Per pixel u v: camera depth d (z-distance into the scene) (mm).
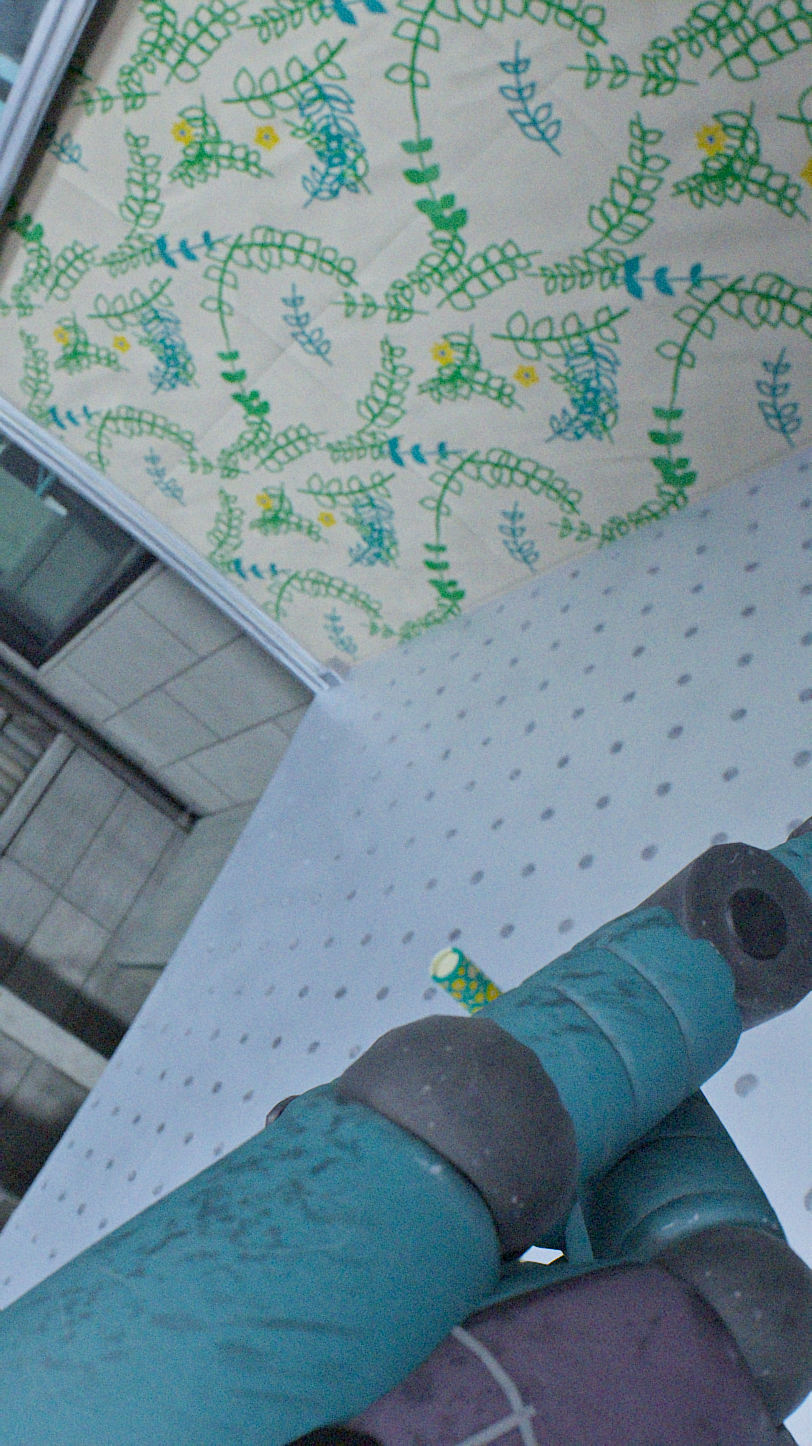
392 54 423
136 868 2373
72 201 691
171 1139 716
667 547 572
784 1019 296
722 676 449
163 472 952
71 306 809
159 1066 823
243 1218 53
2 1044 2189
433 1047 59
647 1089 54
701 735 443
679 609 523
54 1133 2195
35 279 801
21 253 779
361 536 854
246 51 479
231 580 1041
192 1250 52
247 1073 685
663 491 577
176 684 1853
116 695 2052
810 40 238
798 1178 247
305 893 797
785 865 59
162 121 571
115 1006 2297
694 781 431
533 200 457
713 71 298
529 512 692
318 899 778
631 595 589
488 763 653
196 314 735
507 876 550
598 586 640
